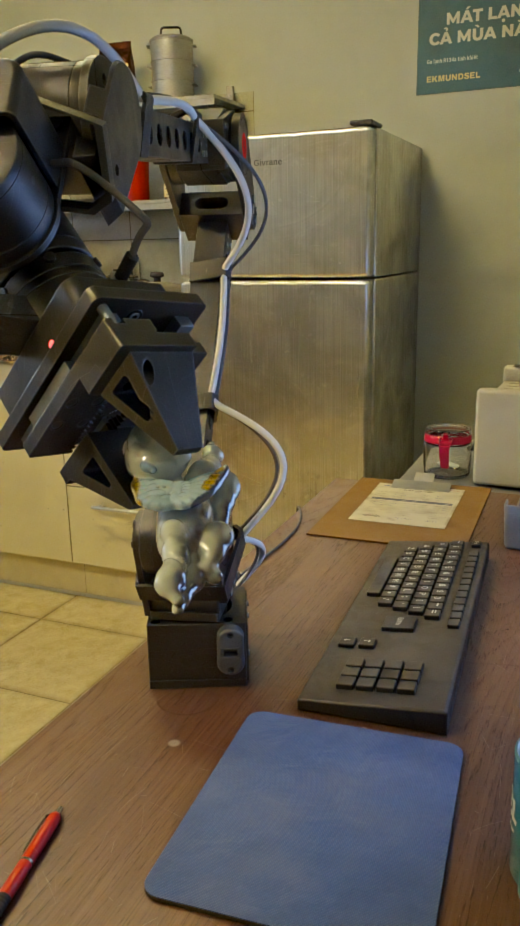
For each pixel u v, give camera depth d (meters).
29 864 0.563
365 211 2.060
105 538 2.681
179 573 0.334
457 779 0.647
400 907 0.524
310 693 0.759
